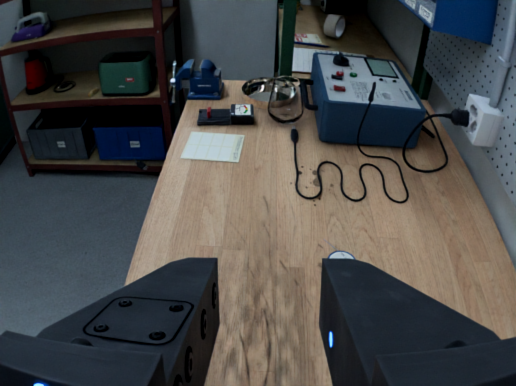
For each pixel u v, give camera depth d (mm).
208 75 995
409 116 826
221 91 1045
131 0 1848
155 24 1573
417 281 609
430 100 1117
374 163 843
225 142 879
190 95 1023
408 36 1277
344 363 85
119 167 2119
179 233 675
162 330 81
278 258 641
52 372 50
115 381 51
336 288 105
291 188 771
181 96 2234
